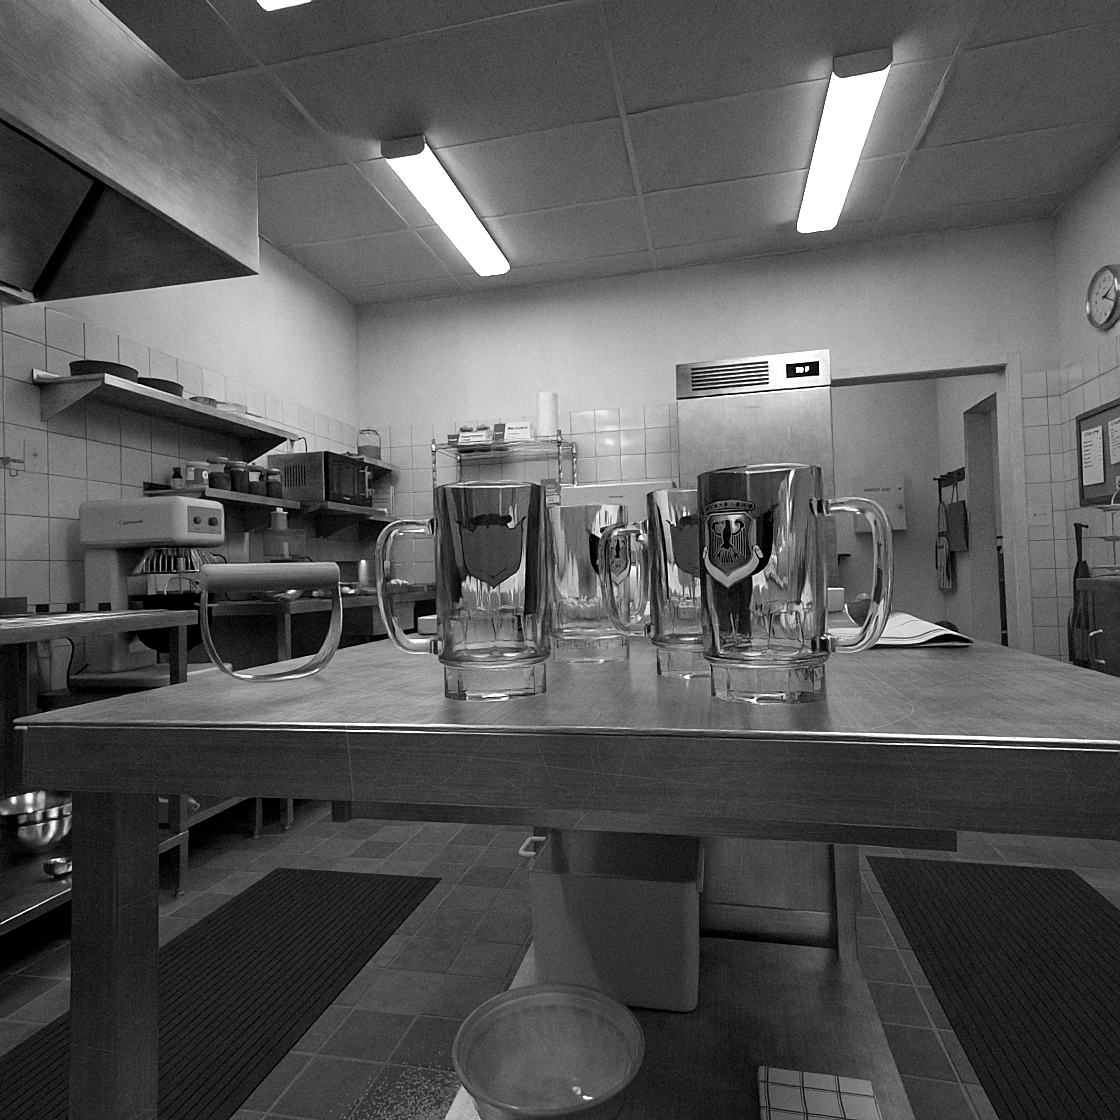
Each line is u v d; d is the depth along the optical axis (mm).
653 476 4326
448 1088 1379
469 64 2582
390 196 3441
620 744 376
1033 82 2803
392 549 4705
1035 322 3883
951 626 5227
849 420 5918
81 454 2693
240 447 3574
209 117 2104
